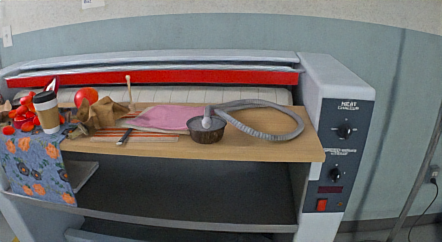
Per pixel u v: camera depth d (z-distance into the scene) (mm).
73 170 1034
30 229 1009
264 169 1094
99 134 645
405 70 1064
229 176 1052
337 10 984
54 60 997
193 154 584
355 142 677
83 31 1079
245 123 706
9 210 940
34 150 604
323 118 653
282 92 853
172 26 1060
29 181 655
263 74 807
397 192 1363
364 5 961
